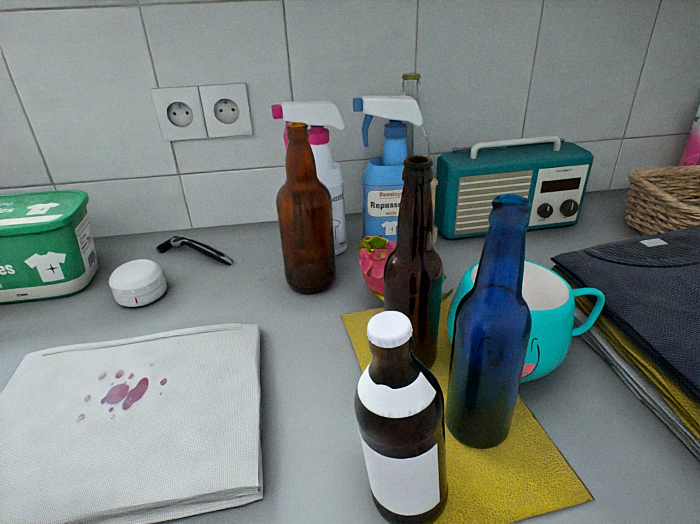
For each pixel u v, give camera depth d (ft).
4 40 2.139
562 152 2.428
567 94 2.650
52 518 1.211
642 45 2.565
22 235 1.965
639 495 1.286
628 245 1.956
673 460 1.372
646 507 1.257
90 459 1.341
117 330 1.965
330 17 2.278
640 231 2.501
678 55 2.623
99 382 1.591
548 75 2.579
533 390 1.614
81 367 1.664
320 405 1.589
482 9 2.356
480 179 2.329
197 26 2.219
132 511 1.234
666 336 1.504
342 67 2.405
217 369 1.646
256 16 2.232
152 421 1.448
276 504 1.298
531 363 1.459
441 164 2.404
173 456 1.341
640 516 1.237
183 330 1.818
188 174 2.585
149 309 2.082
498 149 2.500
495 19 2.389
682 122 2.843
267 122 2.495
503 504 1.266
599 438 1.443
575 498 1.275
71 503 1.237
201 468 1.310
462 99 2.579
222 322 1.987
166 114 2.374
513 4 2.364
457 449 1.418
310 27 2.289
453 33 2.396
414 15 2.327
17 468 1.334
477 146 2.360
